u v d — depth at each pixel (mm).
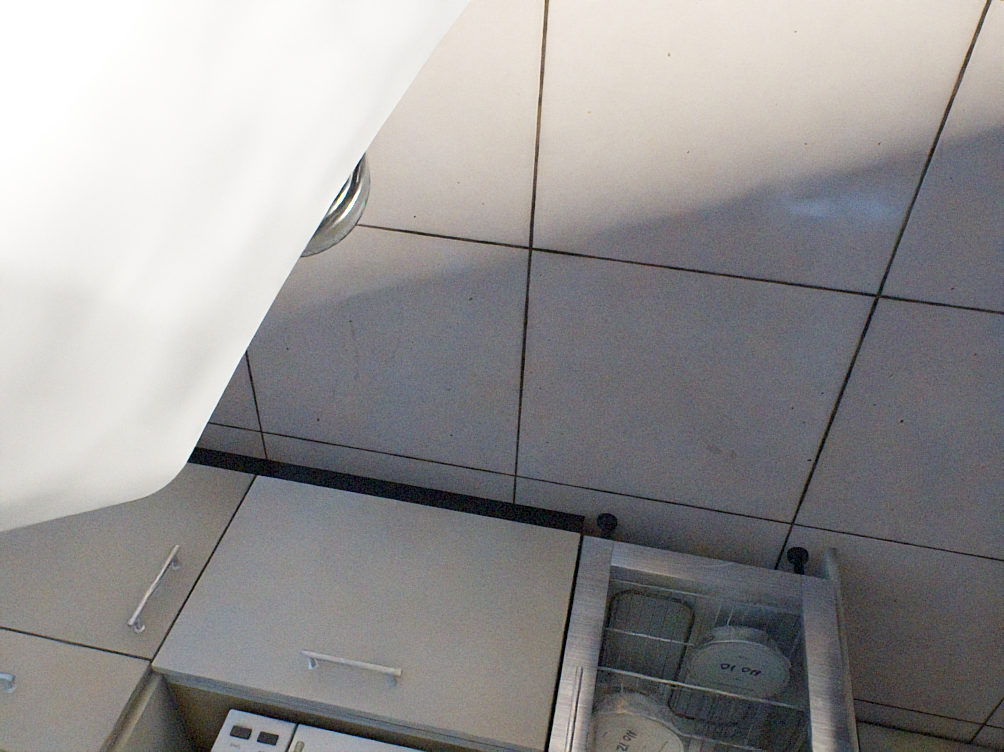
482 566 1568
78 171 55
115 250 65
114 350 74
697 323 1415
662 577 1575
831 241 1279
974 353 1346
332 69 87
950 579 1658
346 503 1669
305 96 84
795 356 1416
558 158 1285
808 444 1524
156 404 90
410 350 1575
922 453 1486
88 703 1352
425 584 1535
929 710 1919
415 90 1264
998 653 1759
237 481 1703
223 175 76
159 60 57
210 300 90
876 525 1610
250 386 1718
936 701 1895
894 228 1247
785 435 1522
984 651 1764
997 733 1921
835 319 1359
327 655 1382
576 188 1309
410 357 1586
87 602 1488
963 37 1076
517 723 1348
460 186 1347
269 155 84
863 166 1201
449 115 1277
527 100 1239
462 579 1546
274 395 1720
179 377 93
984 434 1436
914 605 1722
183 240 76
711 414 1526
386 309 1527
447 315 1508
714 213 1289
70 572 1533
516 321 1486
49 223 55
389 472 1792
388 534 1616
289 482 1705
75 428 74
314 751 1355
